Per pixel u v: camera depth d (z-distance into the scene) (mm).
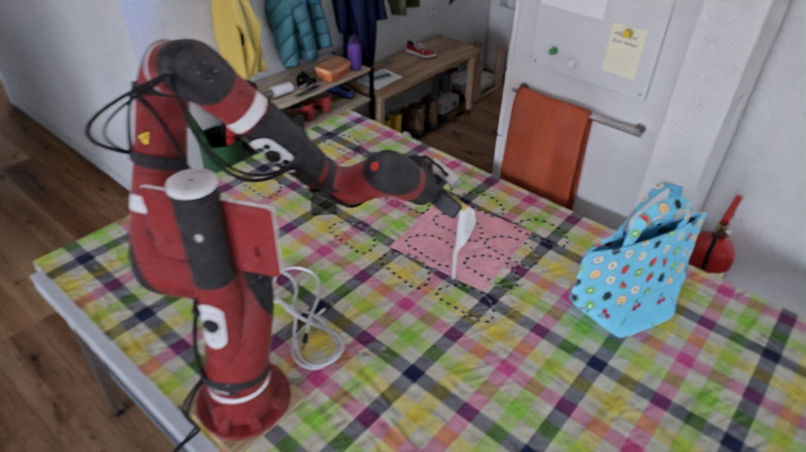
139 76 1121
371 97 3263
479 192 2041
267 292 1187
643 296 1547
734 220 1882
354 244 1801
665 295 1582
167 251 1117
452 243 1818
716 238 1853
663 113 1746
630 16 1665
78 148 3504
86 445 2059
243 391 1227
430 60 3688
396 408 1350
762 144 1842
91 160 3448
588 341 1526
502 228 1884
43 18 2936
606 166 1955
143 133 1145
